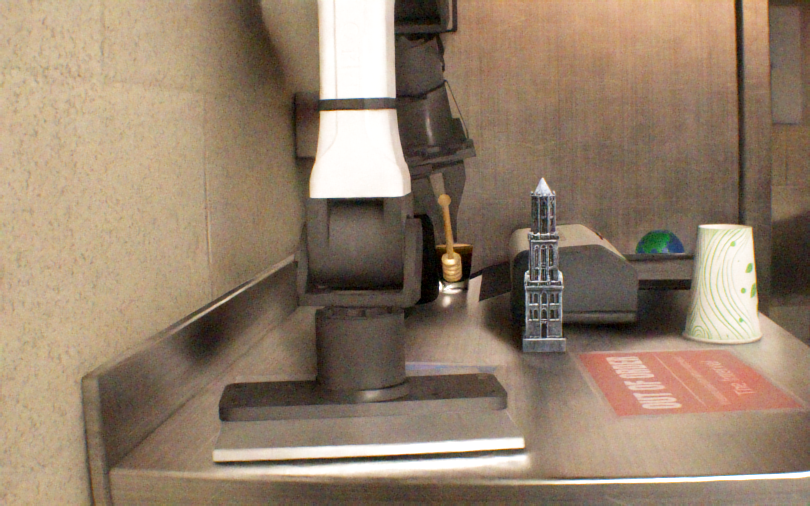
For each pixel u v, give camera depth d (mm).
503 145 1502
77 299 582
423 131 953
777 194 3386
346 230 670
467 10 1478
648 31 1458
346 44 652
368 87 656
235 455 590
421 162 945
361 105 655
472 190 1515
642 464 574
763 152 1468
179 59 777
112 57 635
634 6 1455
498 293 1059
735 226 939
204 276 849
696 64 1459
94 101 607
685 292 1206
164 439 643
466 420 646
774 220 3399
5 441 483
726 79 1457
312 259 675
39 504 518
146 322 704
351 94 656
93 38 601
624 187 1494
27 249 515
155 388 675
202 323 790
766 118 1461
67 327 567
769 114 1460
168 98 752
